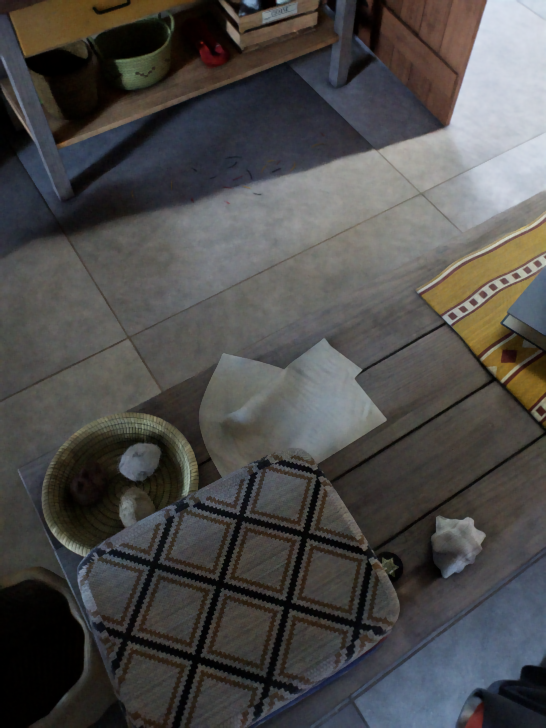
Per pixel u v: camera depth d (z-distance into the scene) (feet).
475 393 3.915
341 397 3.877
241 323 6.999
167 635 2.469
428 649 5.324
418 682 5.196
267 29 8.112
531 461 3.681
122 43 7.936
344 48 8.601
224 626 2.496
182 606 2.529
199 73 8.004
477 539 3.331
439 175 8.228
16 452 6.193
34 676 5.162
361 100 8.987
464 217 7.852
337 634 2.488
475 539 3.320
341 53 8.640
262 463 2.847
